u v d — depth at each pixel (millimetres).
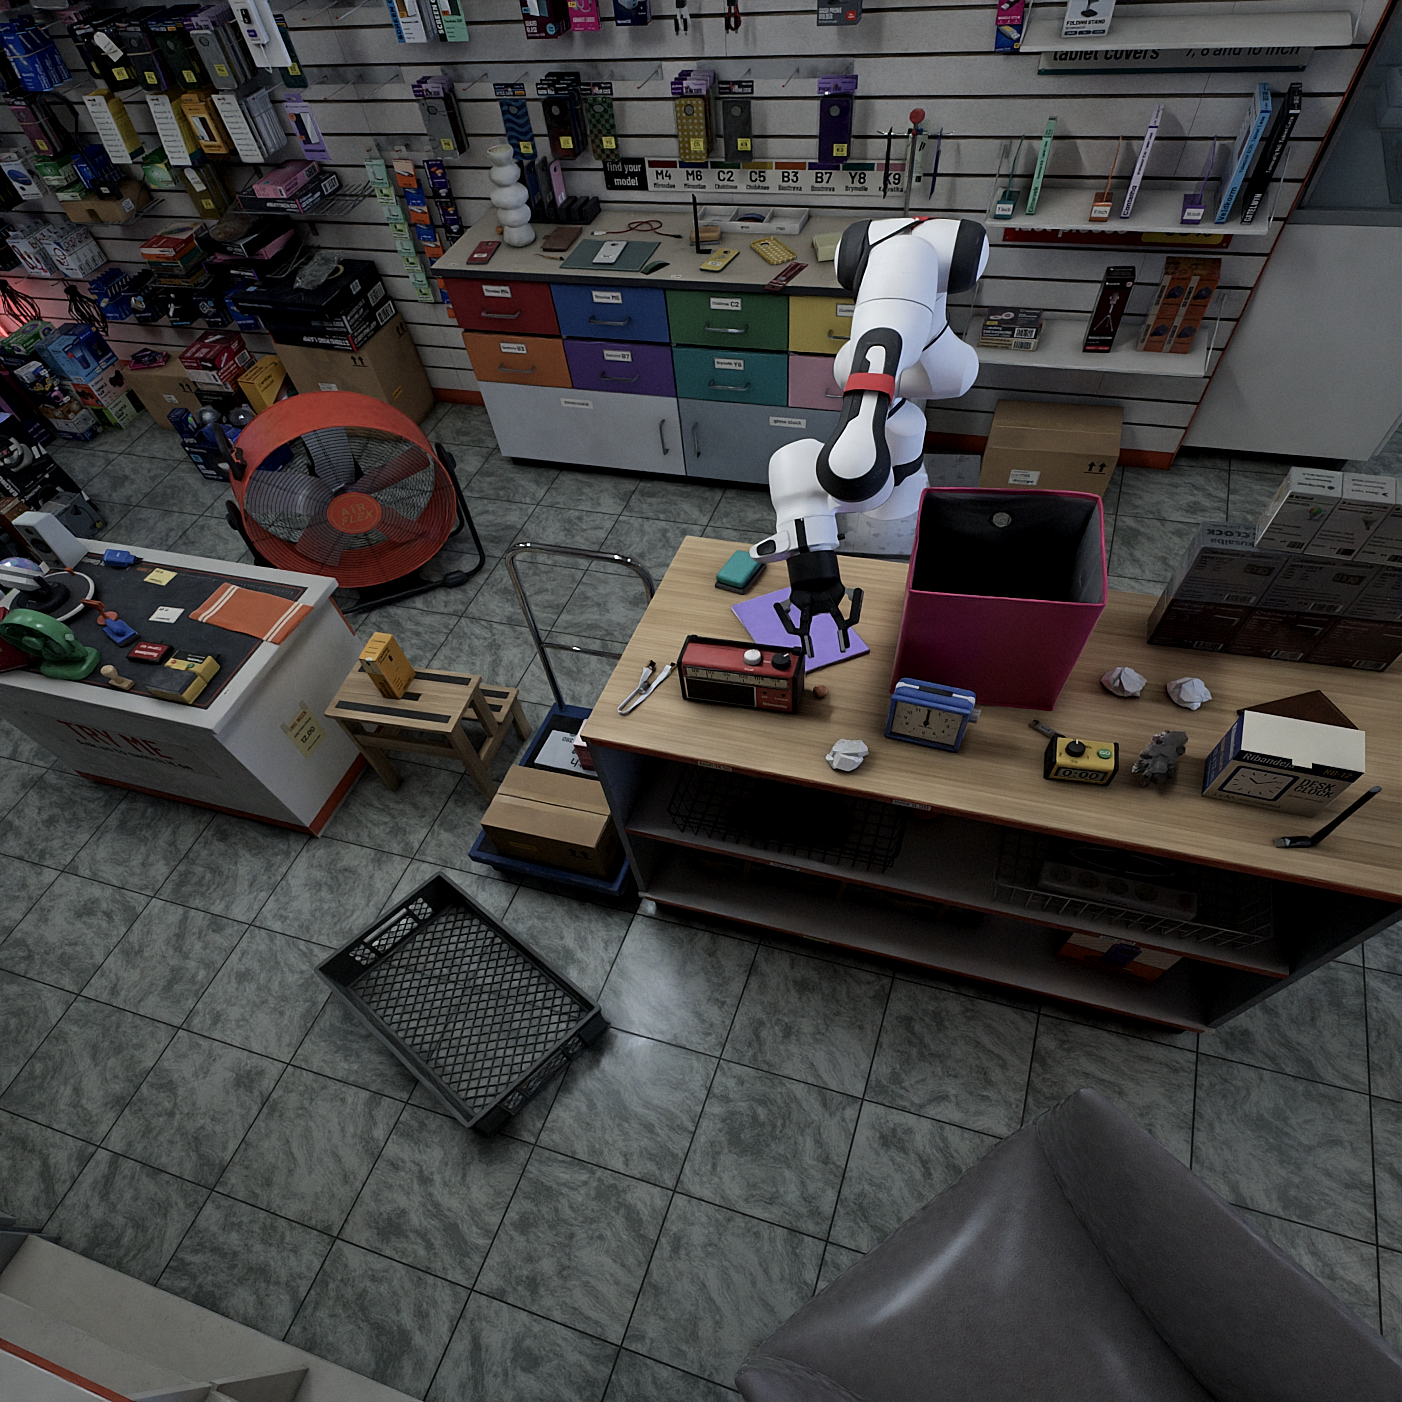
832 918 2151
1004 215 2420
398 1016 2270
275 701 2298
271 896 2520
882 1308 1409
